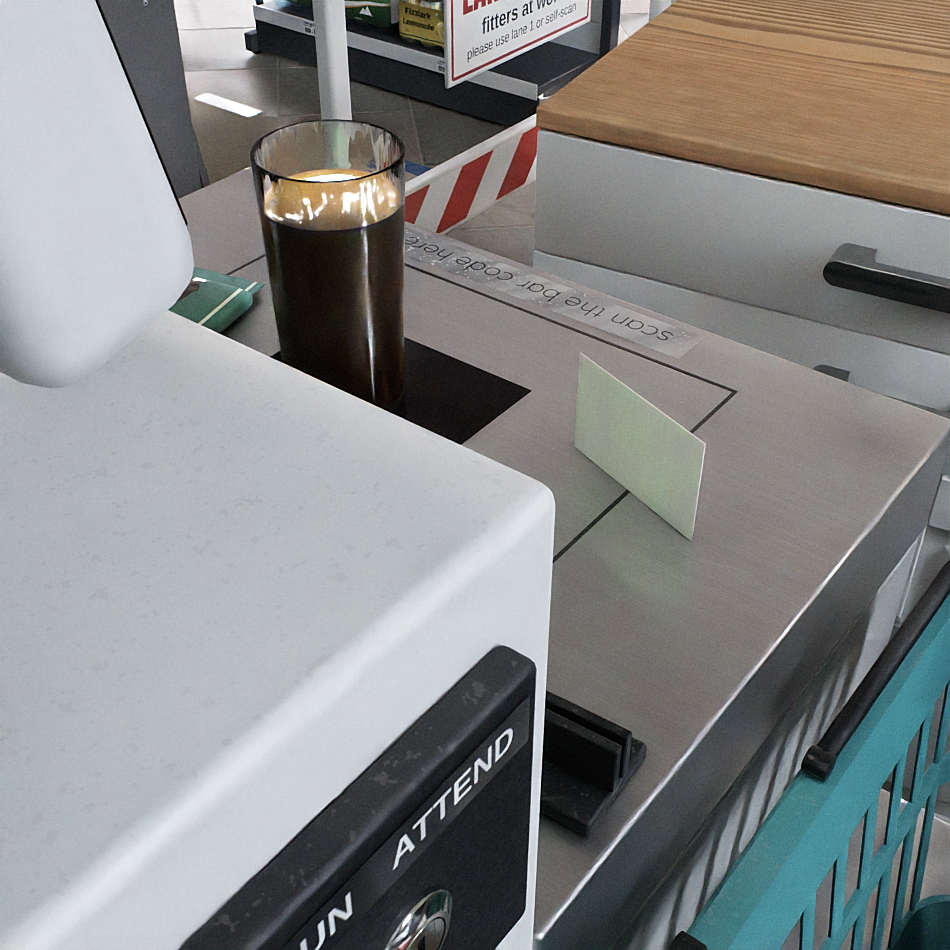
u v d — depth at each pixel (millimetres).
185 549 272
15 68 194
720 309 1204
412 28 3165
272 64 3447
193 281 718
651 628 519
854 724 496
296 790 245
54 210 210
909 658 536
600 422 589
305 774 246
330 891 247
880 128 1145
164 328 343
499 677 283
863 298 1128
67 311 220
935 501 1204
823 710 642
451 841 286
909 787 1423
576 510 578
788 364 676
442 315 715
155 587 262
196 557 270
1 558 269
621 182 1180
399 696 265
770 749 576
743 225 1145
